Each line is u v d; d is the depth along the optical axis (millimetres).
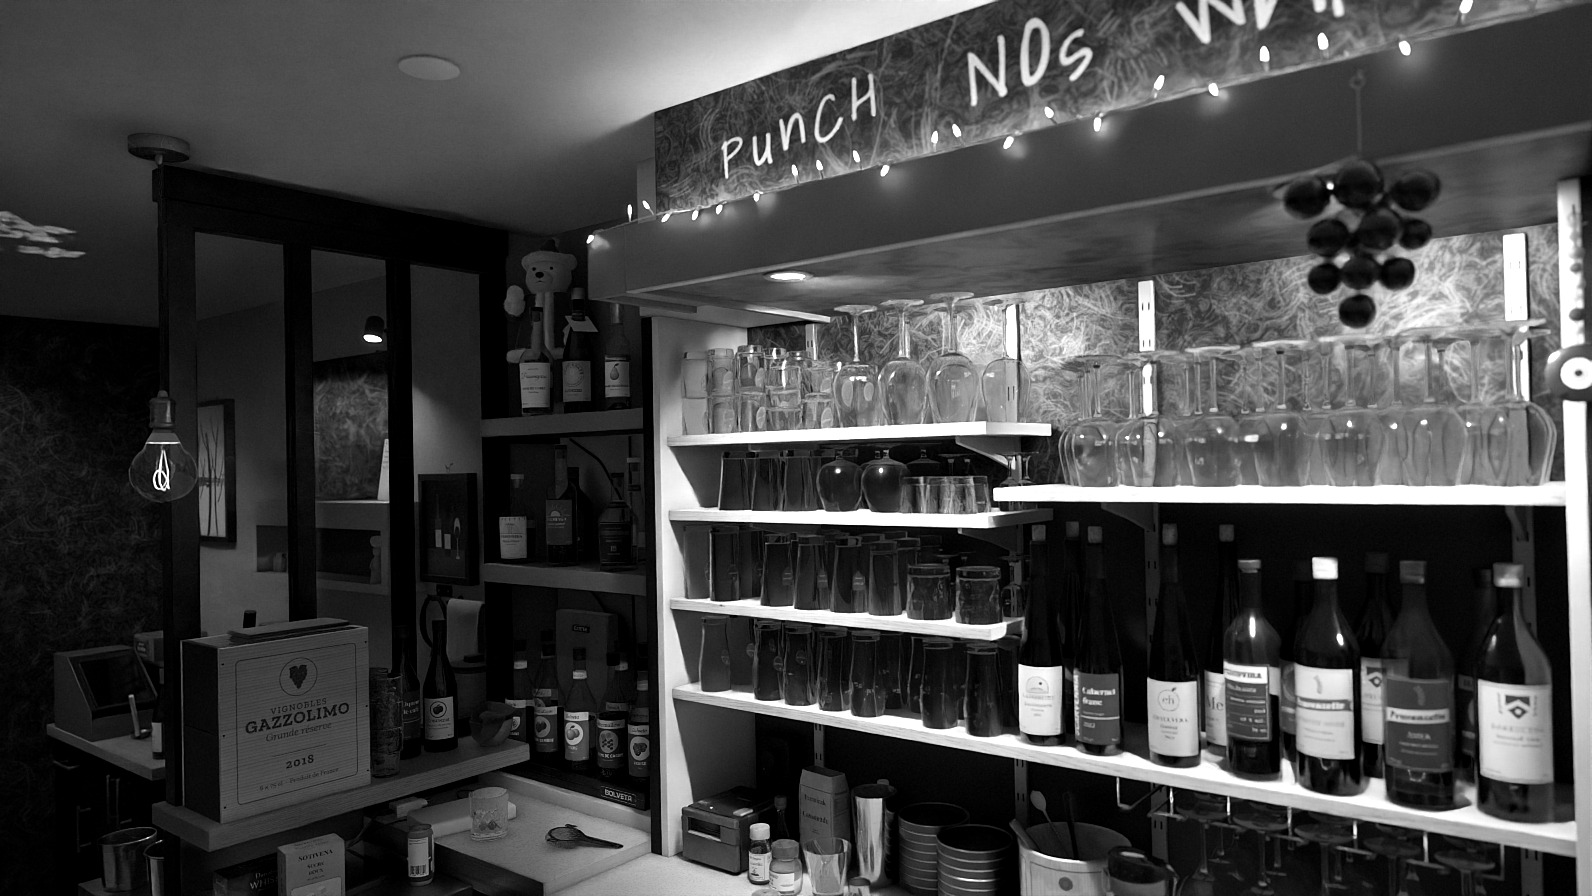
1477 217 1397
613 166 2183
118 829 3534
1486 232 1489
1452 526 1517
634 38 1532
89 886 2377
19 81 1648
